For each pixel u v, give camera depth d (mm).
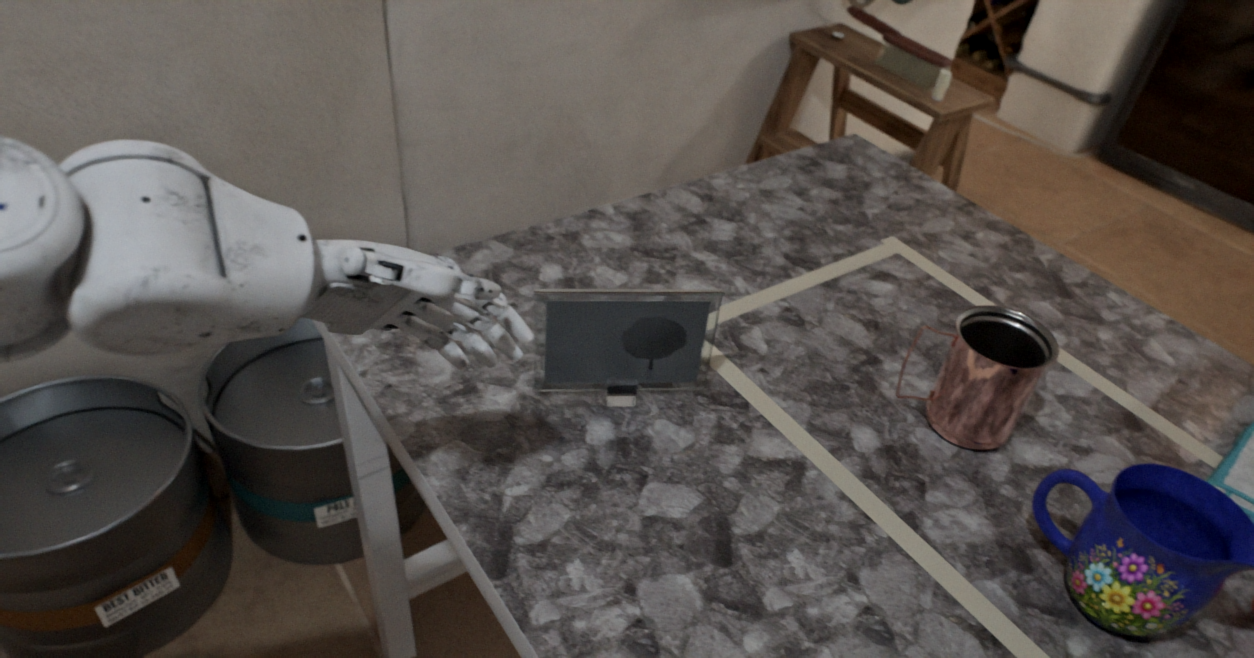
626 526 746
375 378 859
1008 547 765
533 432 821
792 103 2024
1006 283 1080
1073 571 700
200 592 1442
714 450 823
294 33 1358
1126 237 2683
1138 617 662
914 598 716
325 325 913
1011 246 1148
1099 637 703
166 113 1321
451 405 839
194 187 475
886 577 729
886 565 739
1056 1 2964
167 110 1319
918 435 862
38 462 1369
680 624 679
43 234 403
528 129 1718
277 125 1427
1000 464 841
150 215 445
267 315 493
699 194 1186
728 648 667
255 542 1572
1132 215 2793
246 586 1519
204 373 1470
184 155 474
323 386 1546
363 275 552
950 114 1681
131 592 1317
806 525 764
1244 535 645
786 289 1032
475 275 1002
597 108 1783
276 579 1534
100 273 429
